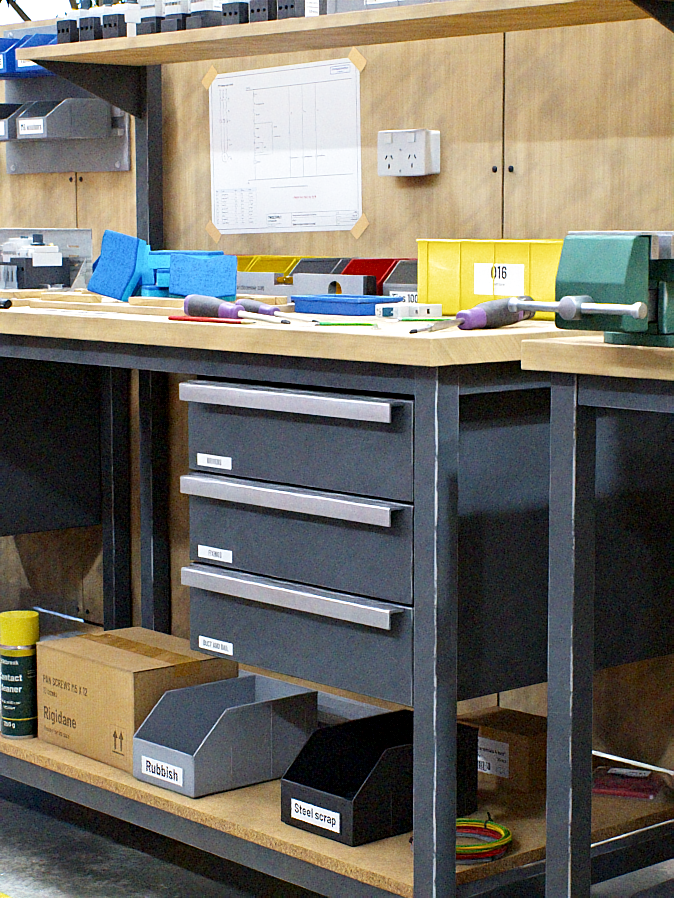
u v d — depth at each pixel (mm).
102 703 3140
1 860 3314
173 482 3998
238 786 3006
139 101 3893
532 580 2677
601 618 2778
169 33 3390
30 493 3985
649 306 2240
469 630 2605
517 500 2645
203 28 3323
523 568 2664
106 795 3077
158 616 4006
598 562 2764
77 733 3202
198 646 2871
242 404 2714
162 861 3306
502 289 2858
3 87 4340
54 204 4232
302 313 3040
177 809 2939
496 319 2605
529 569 2672
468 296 2913
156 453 3968
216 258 3027
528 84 3217
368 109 3497
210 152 3830
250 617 2778
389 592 2564
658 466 2832
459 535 2578
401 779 2777
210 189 3840
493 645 2638
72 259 3448
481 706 3404
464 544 2585
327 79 3569
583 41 3126
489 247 2873
